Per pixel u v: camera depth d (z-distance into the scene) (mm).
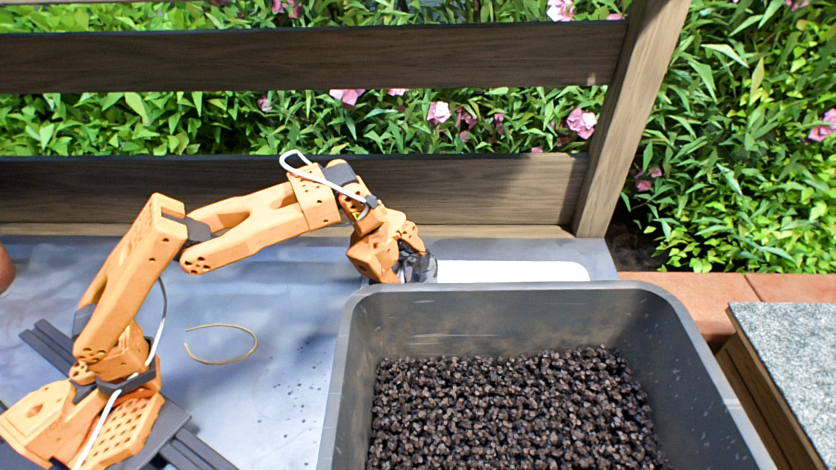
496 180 628
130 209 701
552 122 1245
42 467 408
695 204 1383
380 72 527
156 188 668
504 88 1126
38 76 553
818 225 1202
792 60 1086
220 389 499
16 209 713
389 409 432
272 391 495
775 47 1107
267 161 624
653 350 424
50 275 642
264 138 1352
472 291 422
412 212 677
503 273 608
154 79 548
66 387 386
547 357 472
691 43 1008
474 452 399
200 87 552
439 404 437
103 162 640
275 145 1279
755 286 1015
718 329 933
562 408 447
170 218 345
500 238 663
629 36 478
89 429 405
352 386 383
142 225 337
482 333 459
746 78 1146
